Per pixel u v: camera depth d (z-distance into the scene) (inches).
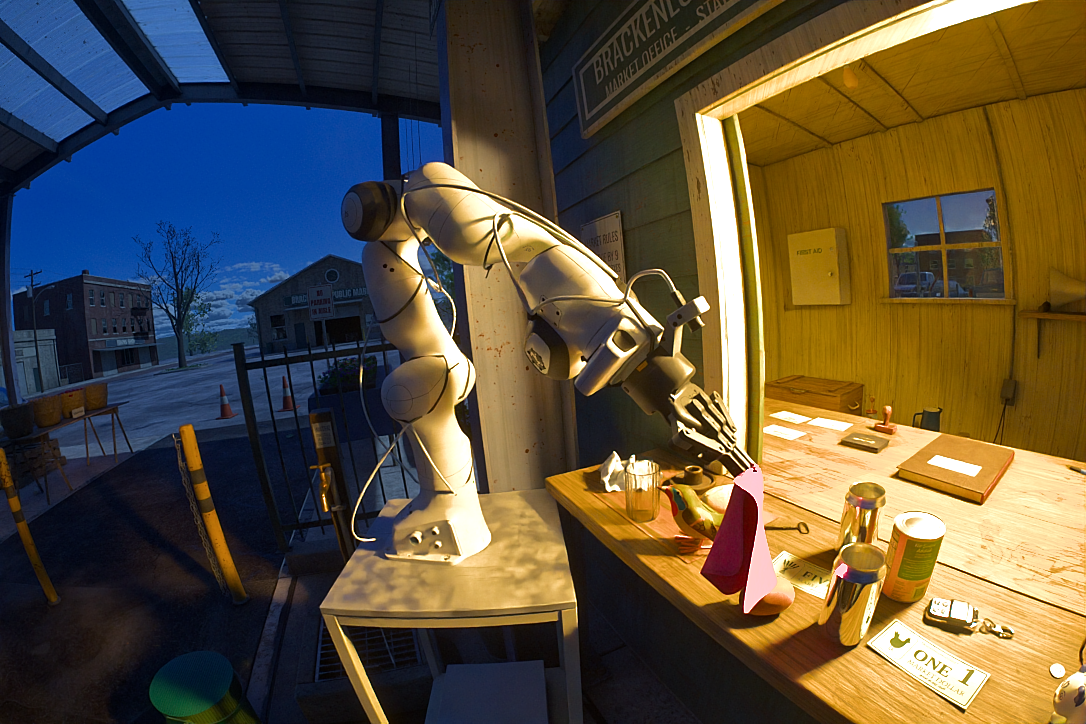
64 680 29.43
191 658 35.03
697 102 29.26
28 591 45.98
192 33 127.52
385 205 23.92
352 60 176.94
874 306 76.00
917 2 10.73
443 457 28.78
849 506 18.42
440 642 58.85
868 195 71.74
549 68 53.56
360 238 25.15
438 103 225.74
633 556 24.48
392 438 148.50
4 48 51.84
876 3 13.02
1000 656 7.56
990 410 50.68
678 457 39.49
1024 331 42.61
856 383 81.44
